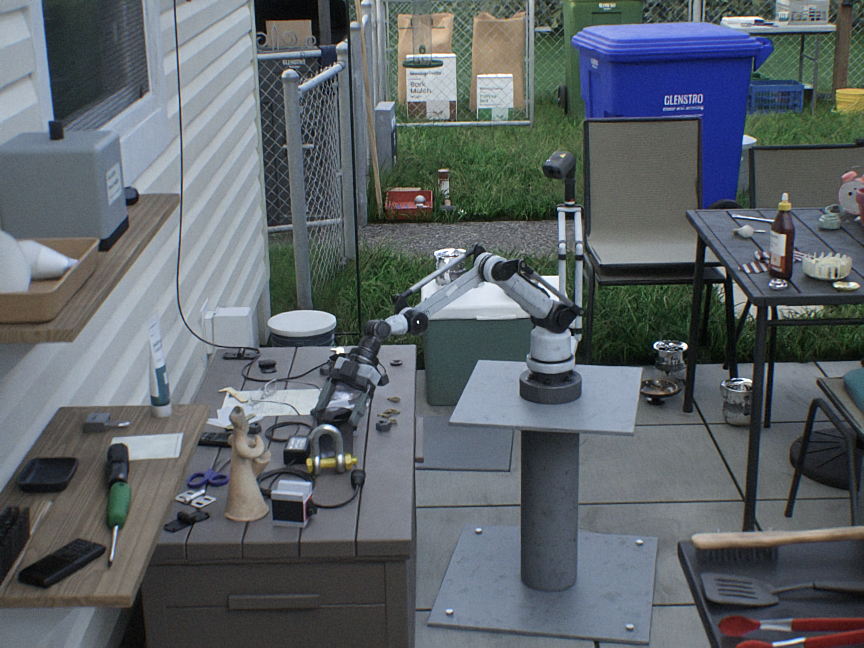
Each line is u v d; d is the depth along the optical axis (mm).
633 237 5075
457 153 8730
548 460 3388
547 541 3460
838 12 10281
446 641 3309
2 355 1803
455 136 9283
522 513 3494
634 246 4992
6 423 2164
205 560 2604
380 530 2623
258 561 2605
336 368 2982
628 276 4791
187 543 2590
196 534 2622
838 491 4065
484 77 10026
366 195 7517
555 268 6285
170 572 2624
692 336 4584
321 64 7007
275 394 3335
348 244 6387
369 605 2649
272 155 7366
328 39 7162
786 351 5193
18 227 2030
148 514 2035
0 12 2172
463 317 4679
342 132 6227
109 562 1872
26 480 2145
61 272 1876
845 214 4408
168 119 3550
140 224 2204
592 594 3486
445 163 8493
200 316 3975
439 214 7580
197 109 3992
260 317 5448
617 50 6366
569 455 3399
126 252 2035
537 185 7964
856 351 5156
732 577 1840
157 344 2376
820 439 4331
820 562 1894
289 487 2668
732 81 6548
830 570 1871
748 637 1711
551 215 7503
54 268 1870
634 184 5085
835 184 4851
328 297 5844
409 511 2699
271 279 5934
